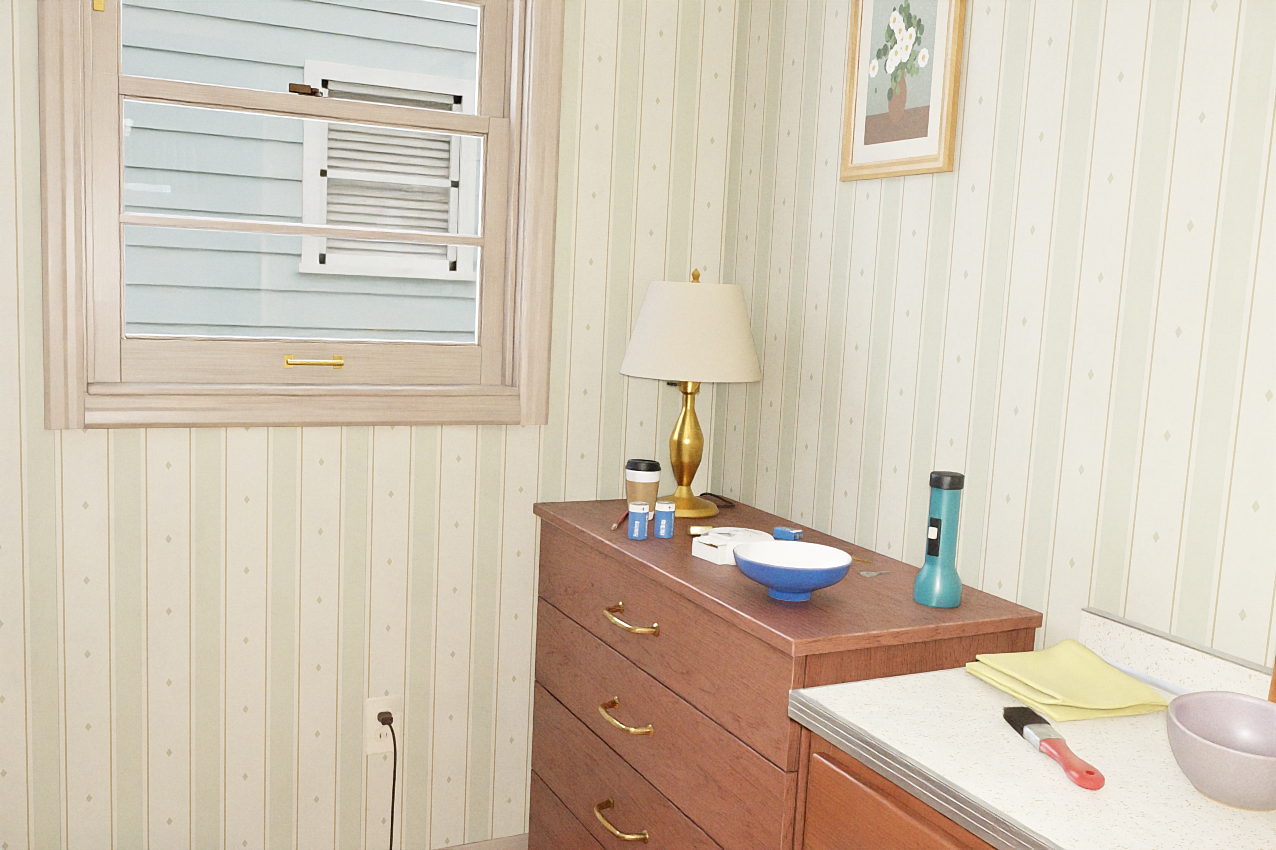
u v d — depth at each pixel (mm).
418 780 2283
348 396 2108
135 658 2018
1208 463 1399
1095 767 1166
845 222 2044
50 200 1848
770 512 2275
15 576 1917
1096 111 1544
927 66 1830
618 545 1904
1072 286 1585
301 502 2107
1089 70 1554
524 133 2207
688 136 2348
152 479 1990
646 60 2285
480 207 2254
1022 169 1665
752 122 2316
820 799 1301
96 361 1983
